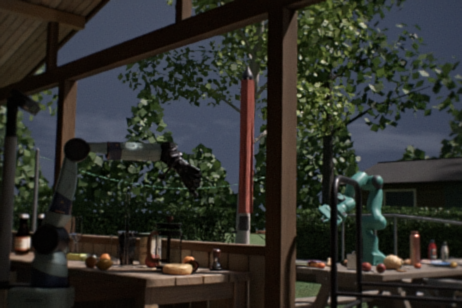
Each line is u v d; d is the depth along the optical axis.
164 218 11.832
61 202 2.499
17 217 9.865
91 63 3.709
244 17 2.717
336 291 2.424
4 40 4.500
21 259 3.064
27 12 4.074
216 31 2.887
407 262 4.990
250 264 2.591
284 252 2.437
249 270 2.593
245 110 5.499
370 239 4.842
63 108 3.913
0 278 2.491
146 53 3.290
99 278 2.410
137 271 2.482
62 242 2.498
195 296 2.363
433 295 5.002
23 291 2.400
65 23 4.250
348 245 12.580
